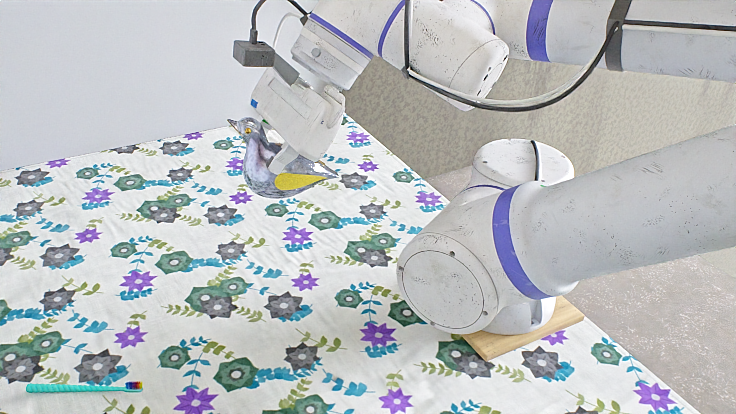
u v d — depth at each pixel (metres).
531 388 1.114
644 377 1.146
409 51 0.867
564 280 0.910
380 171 1.652
